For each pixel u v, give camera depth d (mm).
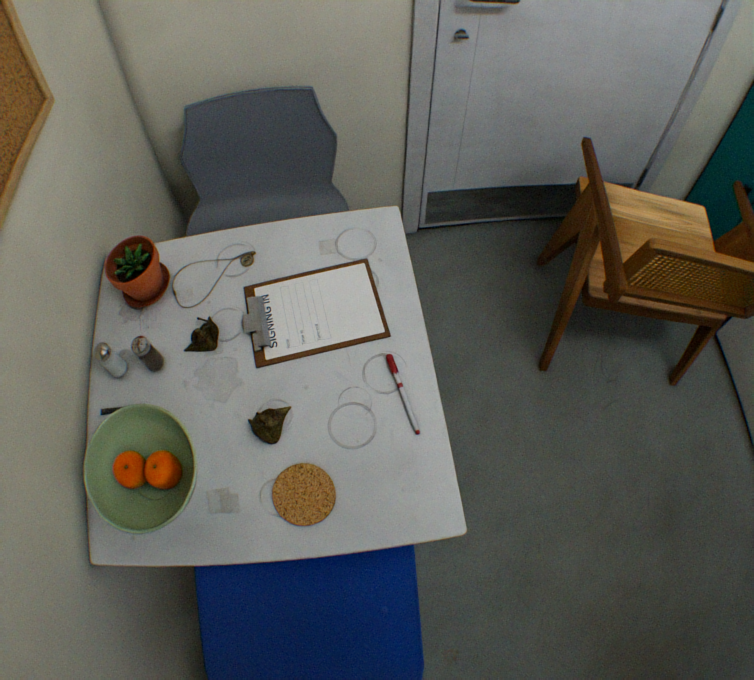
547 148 1584
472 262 1845
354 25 1080
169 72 1082
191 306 897
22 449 572
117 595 743
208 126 1151
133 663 703
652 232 1400
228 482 761
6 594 434
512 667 1232
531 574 1365
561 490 1481
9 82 525
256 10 984
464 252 1864
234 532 726
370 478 771
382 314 895
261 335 862
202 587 912
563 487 1485
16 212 605
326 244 964
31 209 652
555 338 1525
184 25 968
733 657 1168
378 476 773
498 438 1557
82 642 571
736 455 1514
